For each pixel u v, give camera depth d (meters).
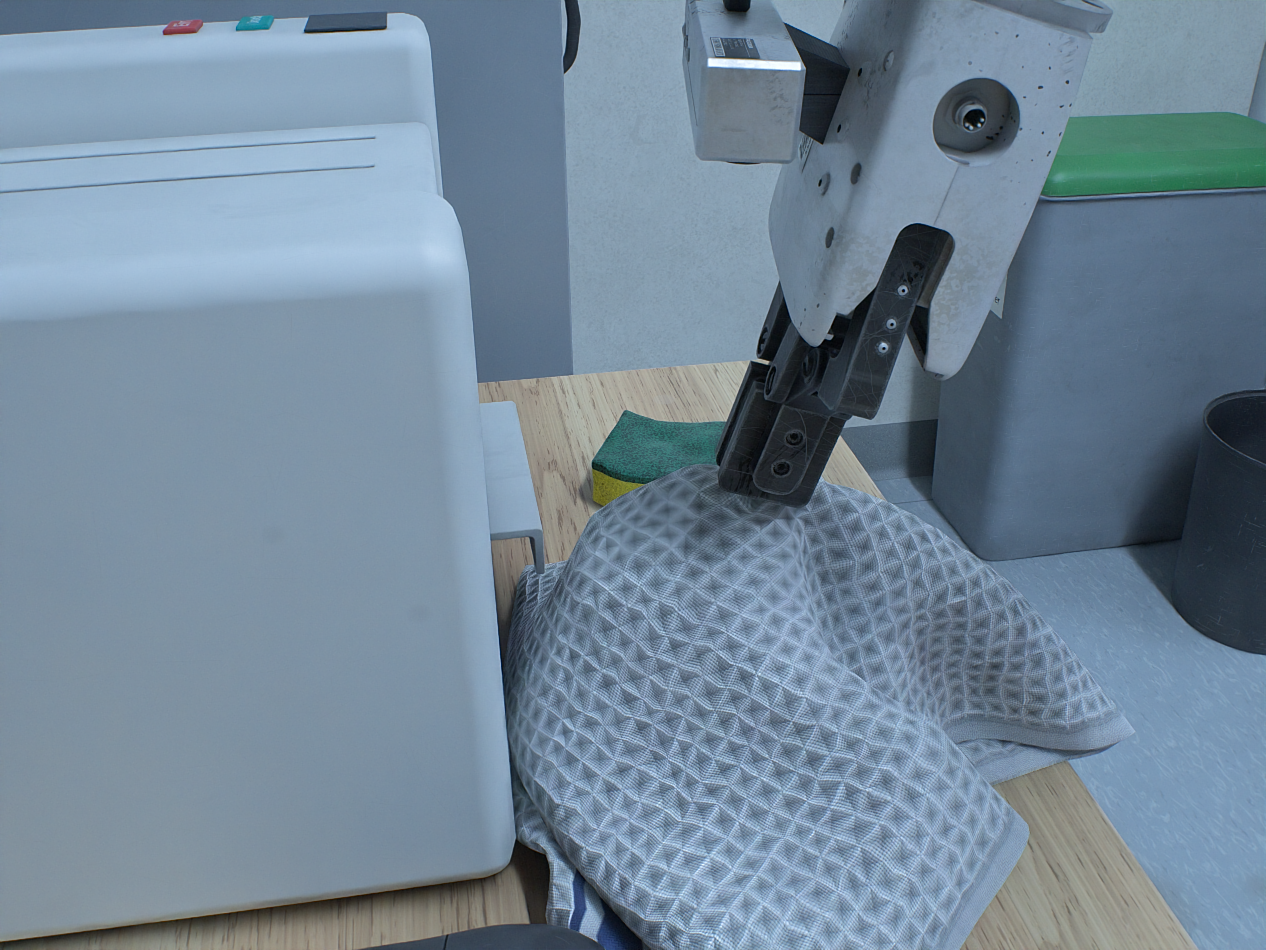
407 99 0.566
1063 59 0.269
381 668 0.341
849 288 0.297
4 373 0.275
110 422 0.287
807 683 0.367
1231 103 1.834
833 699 0.366
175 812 0.356
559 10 0.708
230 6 0.673
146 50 0.535
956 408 1.851
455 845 0.385
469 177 0.751
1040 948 0.384
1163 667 1.617
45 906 0.366
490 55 0.714
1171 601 1.750
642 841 0.371
